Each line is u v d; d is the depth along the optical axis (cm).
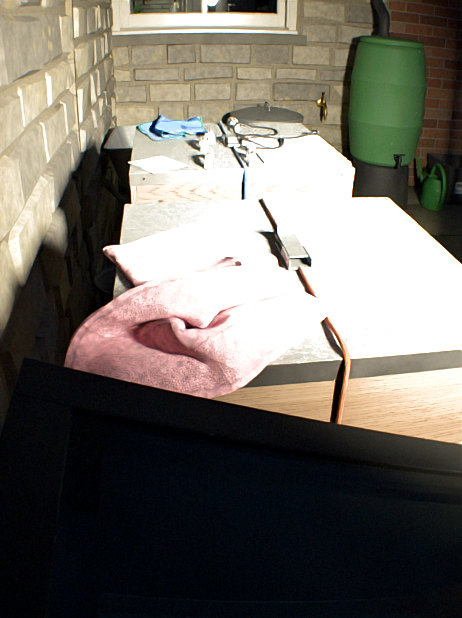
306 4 328.0
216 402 39.5
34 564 23.1
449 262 78.7
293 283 71.9
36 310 123.9
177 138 142.5
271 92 355.3
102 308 56.5
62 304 151.8
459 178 359.2
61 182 157.5
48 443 30.2
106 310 56.7
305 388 58.8
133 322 58.5
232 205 97.6
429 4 335.4
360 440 41.6
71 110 175.9
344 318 64.4
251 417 39.5
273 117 317.7
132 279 69.9
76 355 56.4
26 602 21.2
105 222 263.1
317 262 77.6
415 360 59.0
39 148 126.9
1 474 26.9
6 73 95.5
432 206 353.1
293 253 76.5
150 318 57.8
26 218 114.6
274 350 57.9
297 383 58.2
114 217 312.6
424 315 65.2
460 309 66.6
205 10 331.0
